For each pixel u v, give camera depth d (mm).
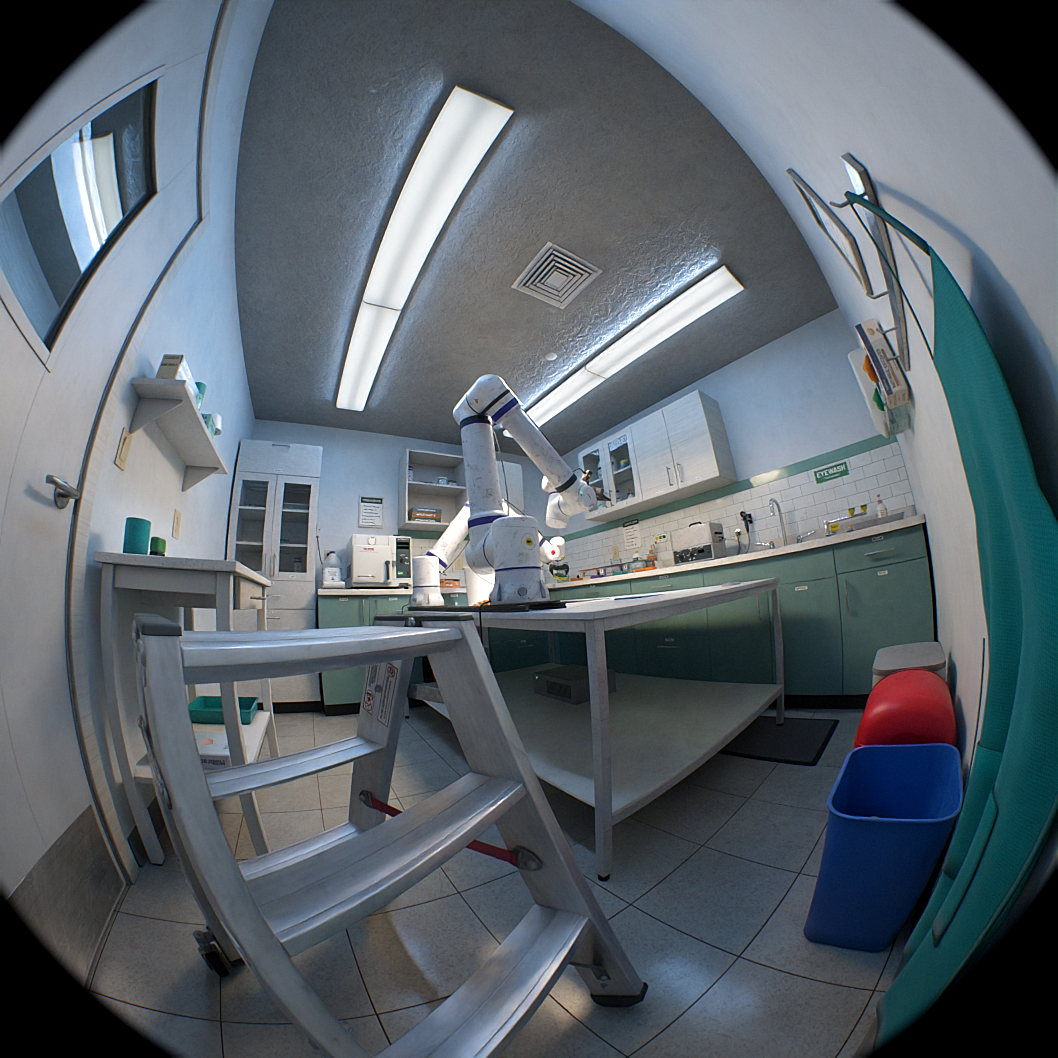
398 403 2810
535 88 686
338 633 420
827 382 1770
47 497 330
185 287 789
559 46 510
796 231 1158
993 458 133
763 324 1932
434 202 1127
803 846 520
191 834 116
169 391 726
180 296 778
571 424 3445
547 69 606
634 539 3233
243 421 2230
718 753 1234
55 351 272
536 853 381
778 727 1292
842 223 392
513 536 1154
